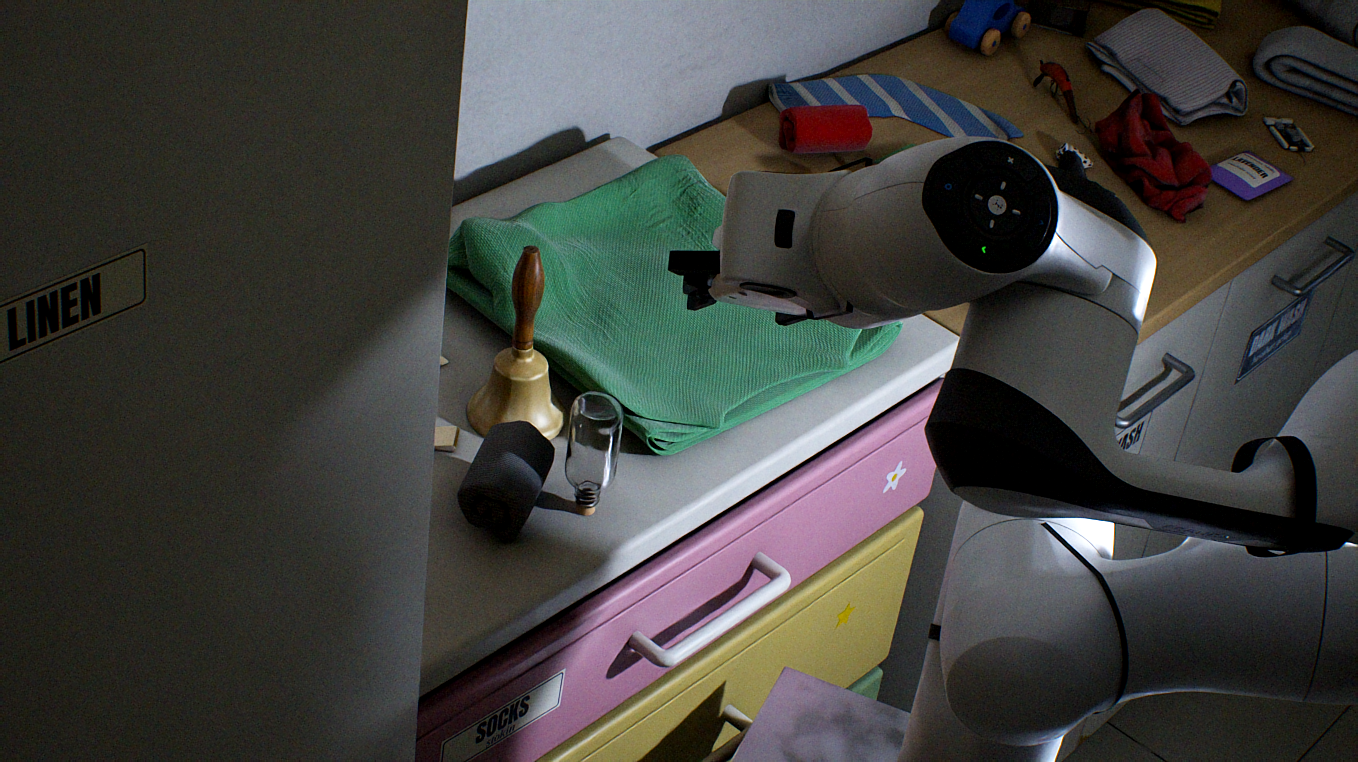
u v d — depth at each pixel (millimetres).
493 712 1550
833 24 2342
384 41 957
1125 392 2128
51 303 876
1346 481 1142
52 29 805
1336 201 2320
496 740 1574
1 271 846
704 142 2198
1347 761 2808
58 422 914
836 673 2014
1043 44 2500
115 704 1039
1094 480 1108
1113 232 1119
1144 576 1330
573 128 2073
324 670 1167
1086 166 2258
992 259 1059
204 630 1066
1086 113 2370
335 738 1209
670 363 1783
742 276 1176
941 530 2102
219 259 944
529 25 1944
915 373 1847
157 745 1082
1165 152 2220
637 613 1646
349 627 1165
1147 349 2117
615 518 1631
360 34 942
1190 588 1331
